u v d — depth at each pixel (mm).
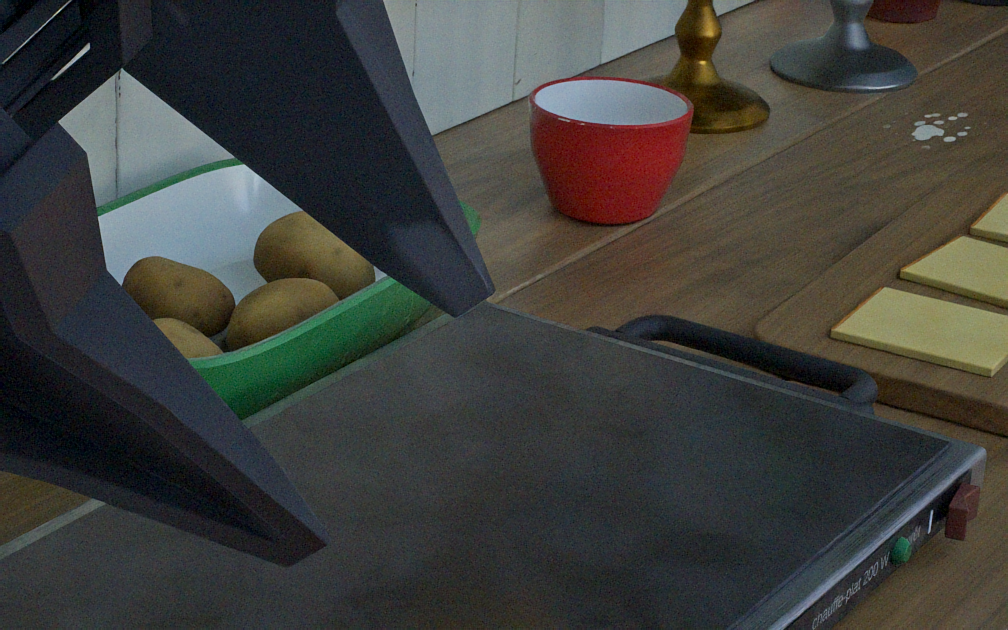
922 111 1542
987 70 1635
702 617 857
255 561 877
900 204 1379
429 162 434
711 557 899
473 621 846
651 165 1297
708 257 1285
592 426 997
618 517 924
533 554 893
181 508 381
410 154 430
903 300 1186
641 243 1299
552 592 868
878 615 941
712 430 1000
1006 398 1097
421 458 961
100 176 1196
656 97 1352
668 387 1037
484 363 1050
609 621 851
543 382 1035
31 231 337
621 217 1314
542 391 1026
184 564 872
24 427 379
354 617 844
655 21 1641
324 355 1068
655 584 877
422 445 972
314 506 919
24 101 380
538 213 1333
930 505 960
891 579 969
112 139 1196
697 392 1034
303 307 1096
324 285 1122
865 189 1399
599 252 1283
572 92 1356
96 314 357
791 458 980
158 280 1123
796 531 921
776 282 1258
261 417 994
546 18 1519
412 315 1135
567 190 1310
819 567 901
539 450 974
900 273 1226
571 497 937
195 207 1215
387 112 428
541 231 1307
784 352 1092
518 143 1440
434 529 907
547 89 1342
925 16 1752
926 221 1306
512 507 927
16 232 333
